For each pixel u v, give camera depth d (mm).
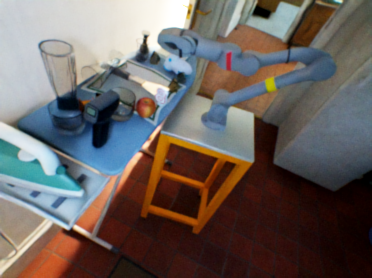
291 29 4195
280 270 1450
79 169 640
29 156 537
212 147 881
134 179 1633
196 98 1073
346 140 1635
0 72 615
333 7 3542
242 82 2958
